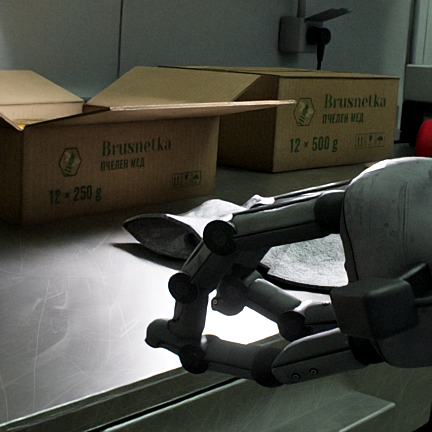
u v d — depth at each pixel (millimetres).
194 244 792
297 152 1340
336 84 1380
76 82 1414
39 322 589
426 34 2217
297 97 1316
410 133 1764
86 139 920
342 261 742
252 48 1722
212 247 389
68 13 1376
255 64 1737
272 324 612
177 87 1180
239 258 428
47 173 886
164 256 786
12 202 879
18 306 621
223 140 1359
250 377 397
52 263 742
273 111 1292
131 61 1494
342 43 1947
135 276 716
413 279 321
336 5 1905
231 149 1351
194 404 542
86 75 1426
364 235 347
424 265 333
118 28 1458
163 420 523
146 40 1510
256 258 428
